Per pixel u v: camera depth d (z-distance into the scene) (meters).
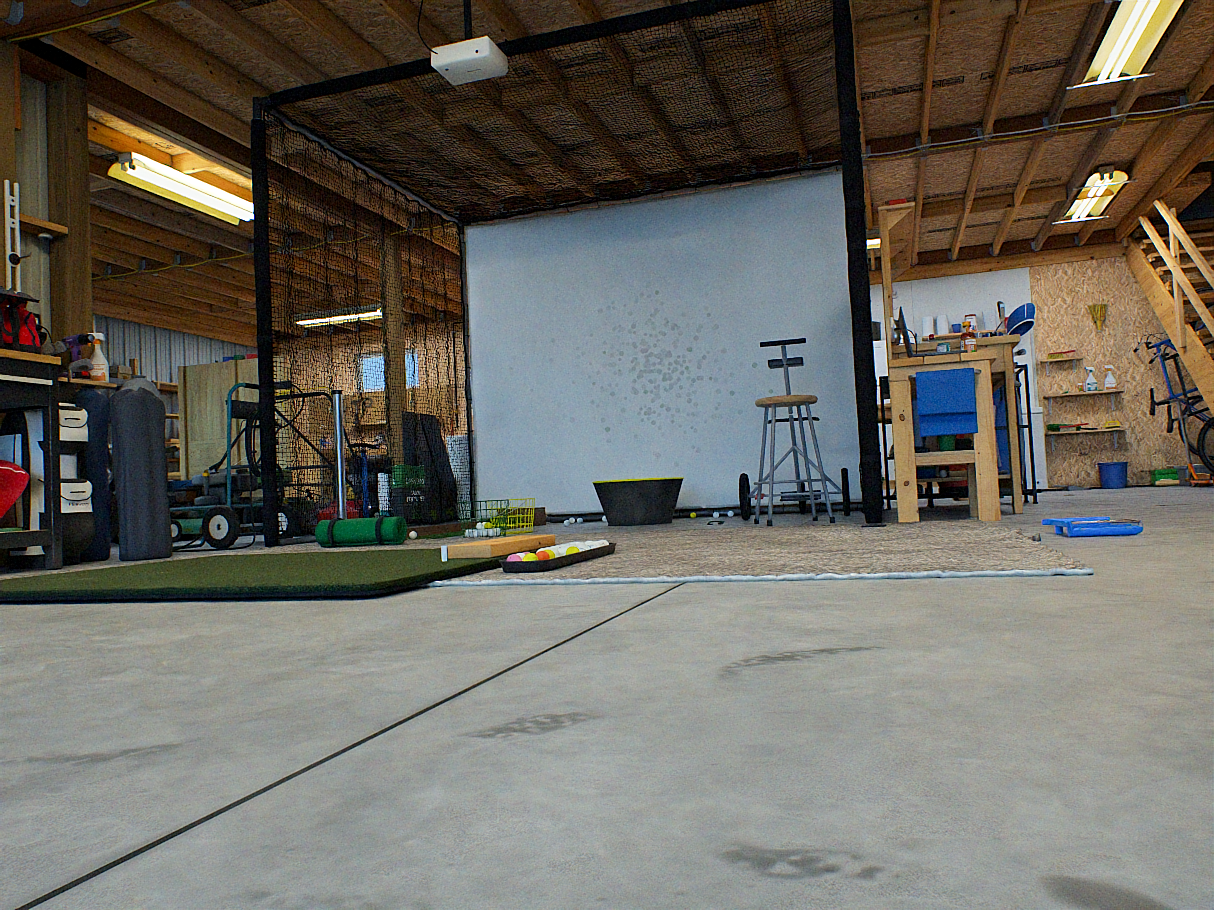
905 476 4.050
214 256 8.454
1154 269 9.353
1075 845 0.483
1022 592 1.521
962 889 0.439
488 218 6.778
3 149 4.397
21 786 0.688
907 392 4.058
